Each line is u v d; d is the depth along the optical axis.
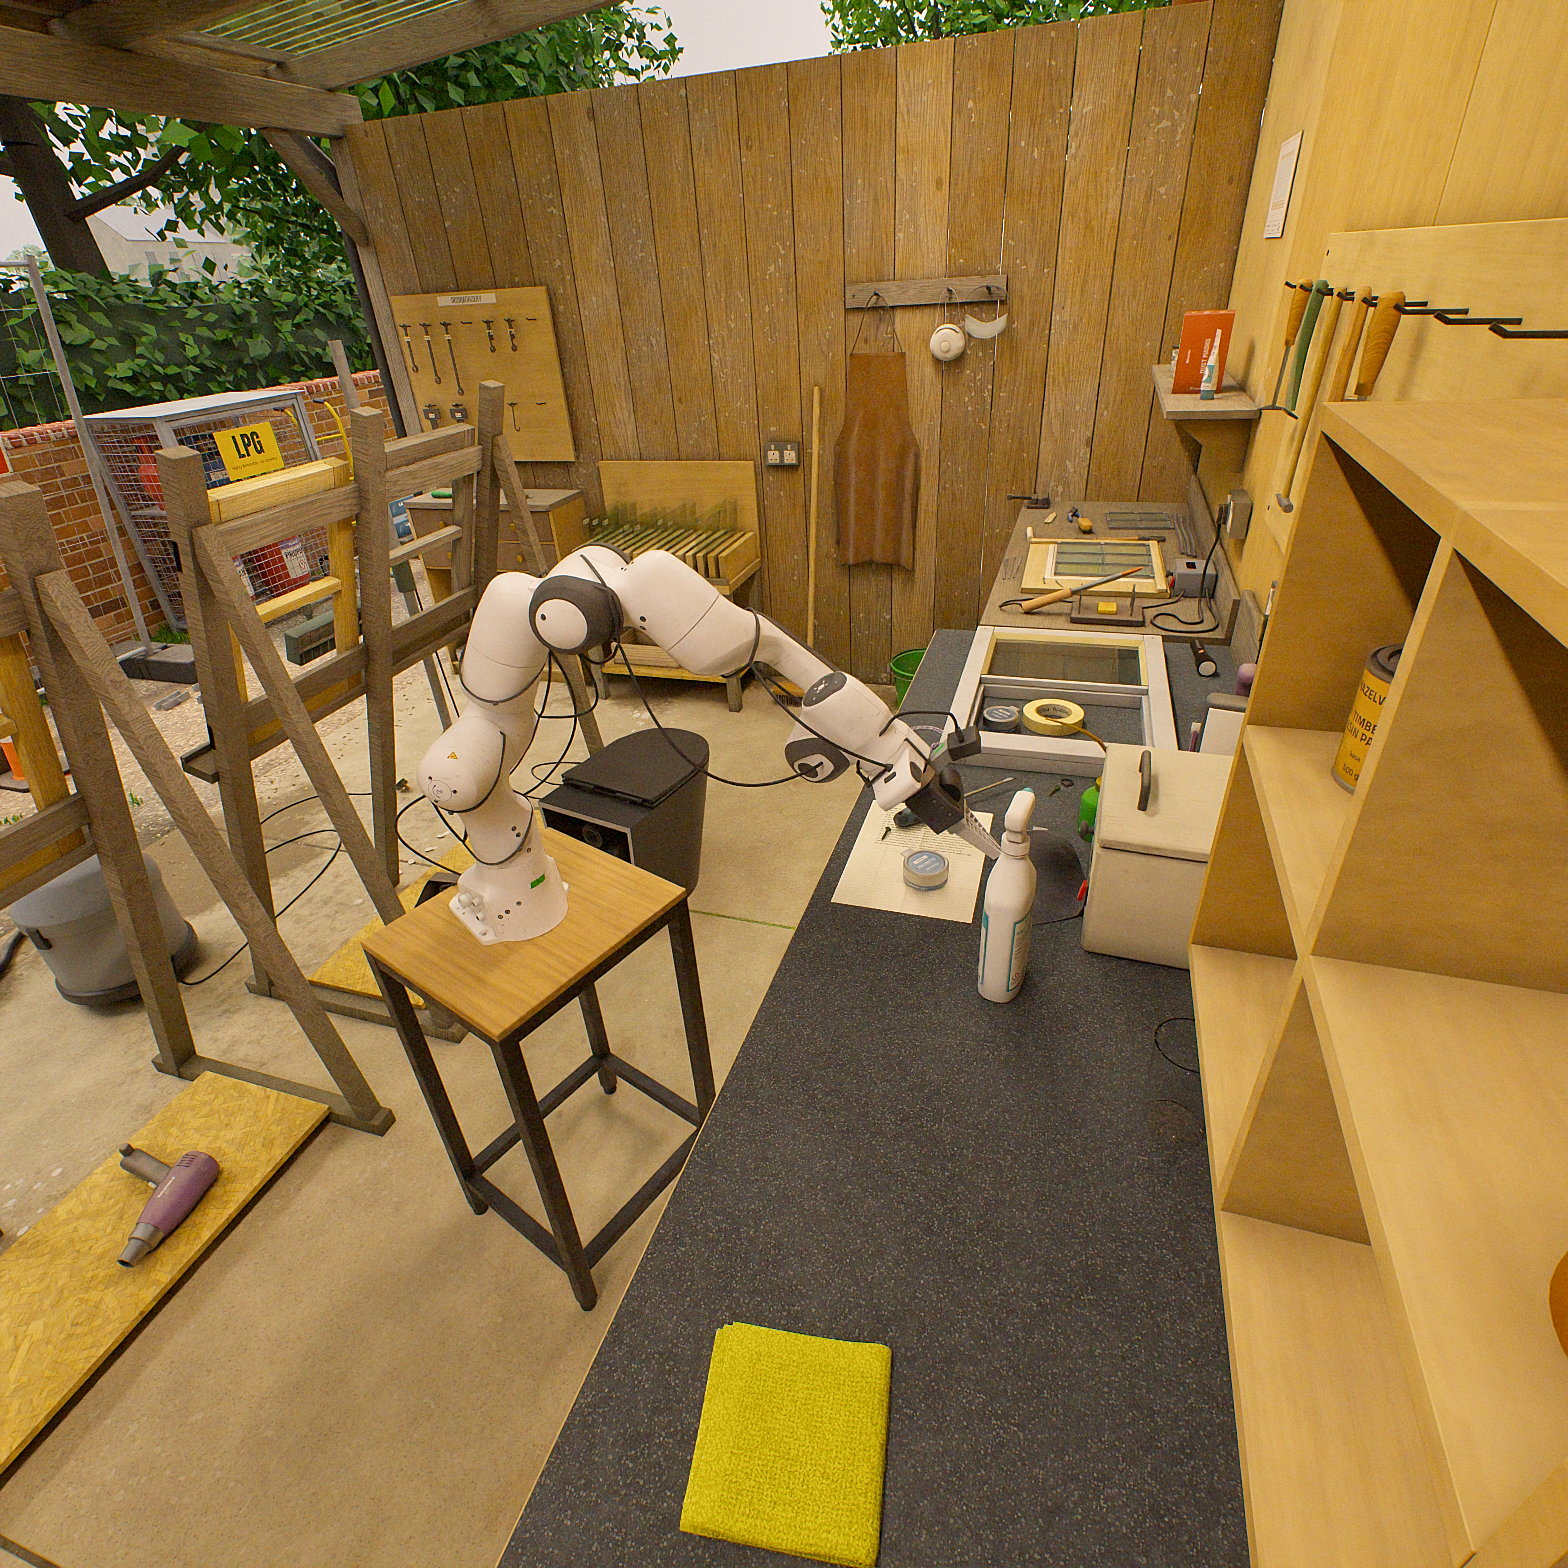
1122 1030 1.050
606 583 1.108
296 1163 2.005
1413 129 1.240
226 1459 1.498
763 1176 0.909
